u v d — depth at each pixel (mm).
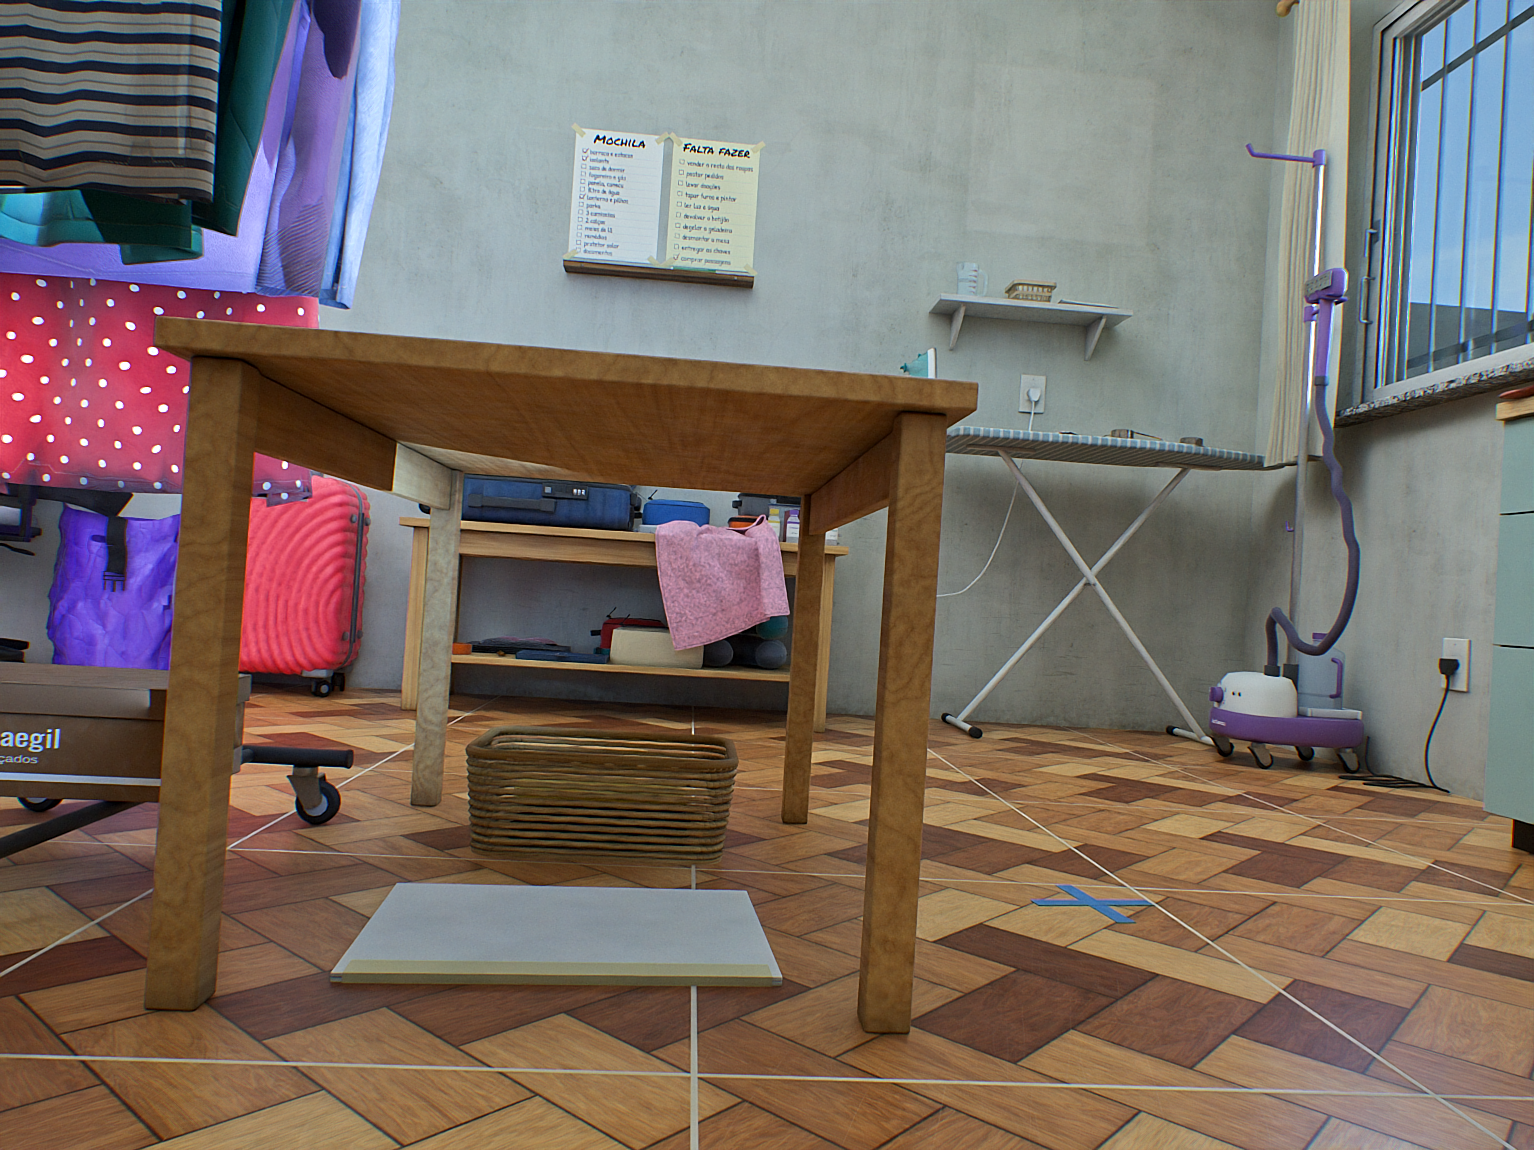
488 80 3263
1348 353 2975
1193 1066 865
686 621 2778
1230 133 3448
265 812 1536
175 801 847
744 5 3328
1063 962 1101
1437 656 2543
